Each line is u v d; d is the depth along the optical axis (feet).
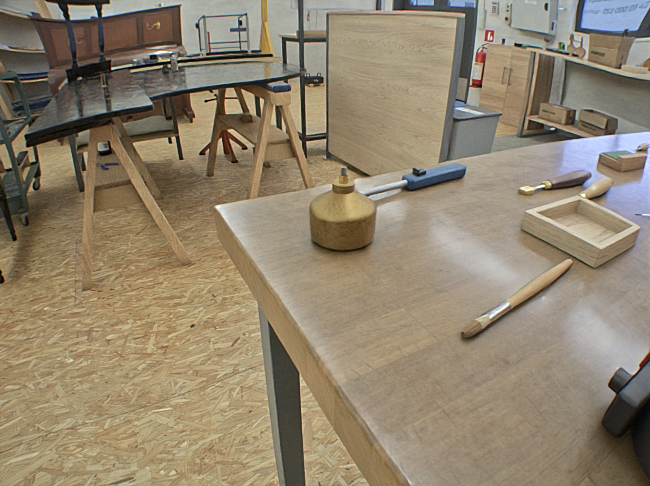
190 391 4.161
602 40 9.946
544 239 1.335
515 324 0.971
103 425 3.691
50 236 7.010
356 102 9.118
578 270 1.183
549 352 0.888
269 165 10.282
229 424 3.831
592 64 10.012
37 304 5.264
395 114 7.982
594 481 0.598
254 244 1.291
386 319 0.979
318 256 1.232
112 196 5.452
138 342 4.762
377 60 8.072
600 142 2.556
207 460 3.487
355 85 8.990
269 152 7.287
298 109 16.680
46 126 3.730
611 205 1.623
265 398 4.104
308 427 3.822
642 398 0.620
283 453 2.085
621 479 0.600
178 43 13.480
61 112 4.313
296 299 1.043
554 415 0.737
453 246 1.298
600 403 0.749
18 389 3.914
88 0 7.262
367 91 8.638
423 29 6.732
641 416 0.631
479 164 2.026
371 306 1.022
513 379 0.822
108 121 4.590
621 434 0.646
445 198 1.641
